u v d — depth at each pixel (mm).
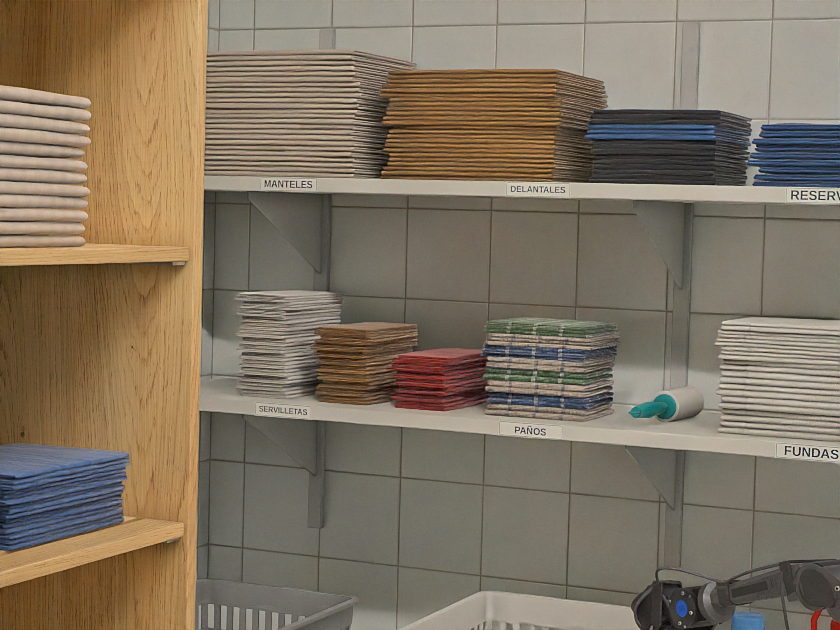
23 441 2411
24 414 2408
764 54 2808
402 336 2916
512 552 3016
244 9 3184
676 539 2881
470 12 3008
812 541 2808
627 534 2932
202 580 3029
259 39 3174
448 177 2720
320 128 2801
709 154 2578
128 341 2336
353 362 2838
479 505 3037
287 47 3152
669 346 2890
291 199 3015
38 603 2411
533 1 2961
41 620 2410
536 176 2666
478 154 2701
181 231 2297
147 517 2335
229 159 2867
